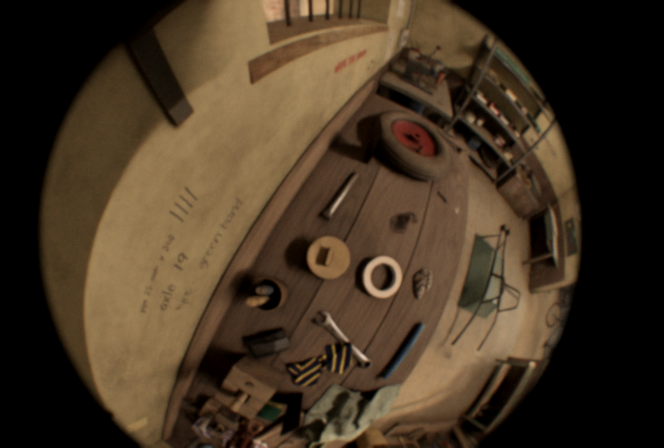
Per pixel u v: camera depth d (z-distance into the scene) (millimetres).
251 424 315
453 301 1222
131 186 119
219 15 58
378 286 489
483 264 1136
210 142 201
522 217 1419
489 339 1028
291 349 445
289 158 450
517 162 946
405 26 571
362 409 324
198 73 112
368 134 640
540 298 949
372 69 610
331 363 418
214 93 153
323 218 547
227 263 419
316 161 581
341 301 481
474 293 1091
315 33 193
